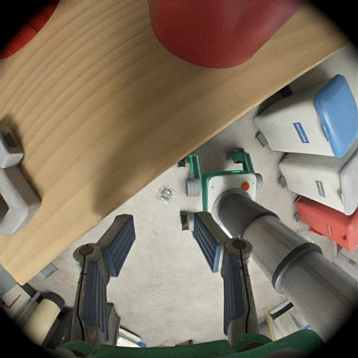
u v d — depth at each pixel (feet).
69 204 0.307
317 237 4.202
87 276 0.167
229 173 2.100
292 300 0.688
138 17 0.238
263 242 1.089
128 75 0.267
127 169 0.305
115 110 0.279
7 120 0.249
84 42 0.239
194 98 0.289
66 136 0.278
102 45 0.246
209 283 4.041
